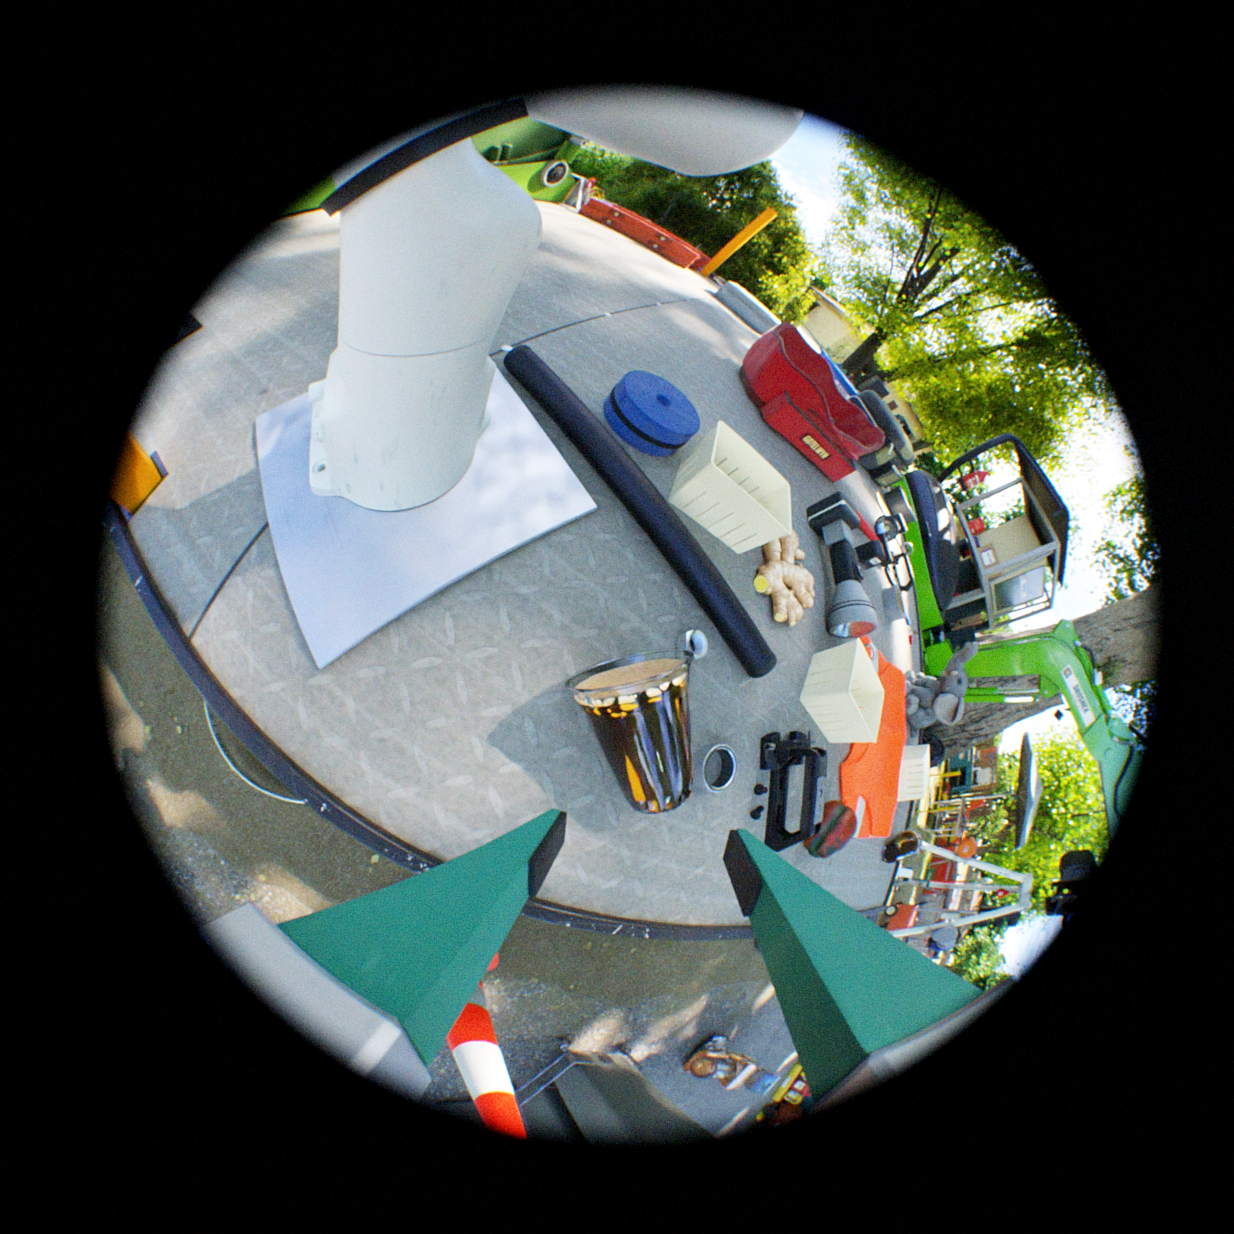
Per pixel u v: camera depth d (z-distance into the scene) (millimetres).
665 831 286
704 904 280
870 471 1225
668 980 1038
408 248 57
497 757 233
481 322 126
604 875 243
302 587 172
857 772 486
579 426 322
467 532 257
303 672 166
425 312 95
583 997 826
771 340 558
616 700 216
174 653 82
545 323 393
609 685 257
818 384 729
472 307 109
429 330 107
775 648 439
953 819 4340
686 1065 609
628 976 968
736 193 1945
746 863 68
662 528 341
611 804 268
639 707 217
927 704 668
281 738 142
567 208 796
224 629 126
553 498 309
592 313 466
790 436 660
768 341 567
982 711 2987
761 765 368
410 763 197
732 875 74
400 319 92
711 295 1008
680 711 234
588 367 406
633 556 351
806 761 341
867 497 1044
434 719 217
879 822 520
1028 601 1473
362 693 191
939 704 627
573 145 392
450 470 239
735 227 2491
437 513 246
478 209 53
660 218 2472
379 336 96
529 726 254
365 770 176
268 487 157
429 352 122
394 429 161
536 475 305
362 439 158
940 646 1902
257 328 128
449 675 232
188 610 101
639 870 260
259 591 152
